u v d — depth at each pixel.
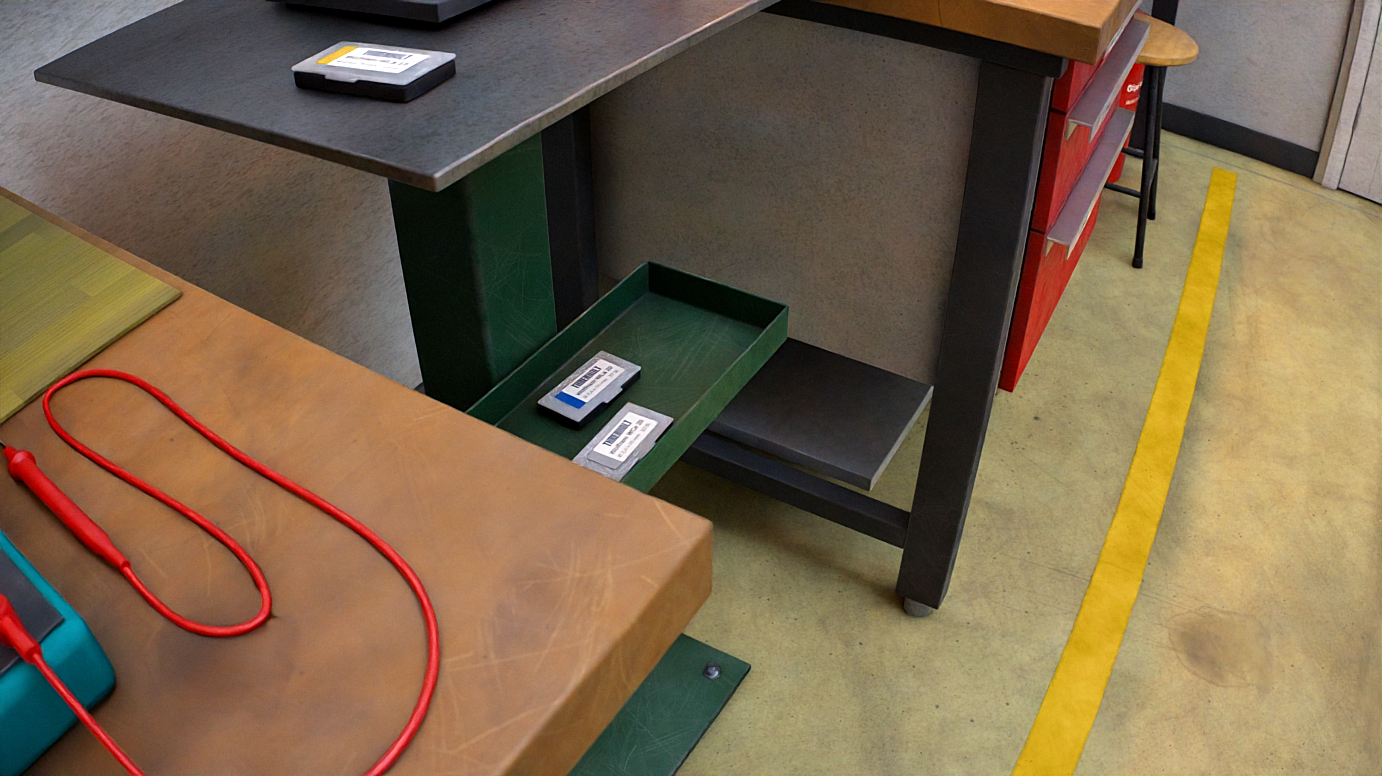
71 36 0.755
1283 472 1.688
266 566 0.339
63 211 0.813
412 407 0.411
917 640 1.422
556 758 0.308
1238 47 2.663
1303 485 1.658
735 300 1.046
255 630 0.315
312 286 1.154
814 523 1.612
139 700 0.287
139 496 0.364
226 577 0.333
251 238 1.045
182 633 0.311
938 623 1.447
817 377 1.607
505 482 0.377
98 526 0.338
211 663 0.302
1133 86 2.426
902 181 1.172
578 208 1.382
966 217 1.085
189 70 0.618
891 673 1.376
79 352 0.436
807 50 1.143
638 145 1.346
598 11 0.670
